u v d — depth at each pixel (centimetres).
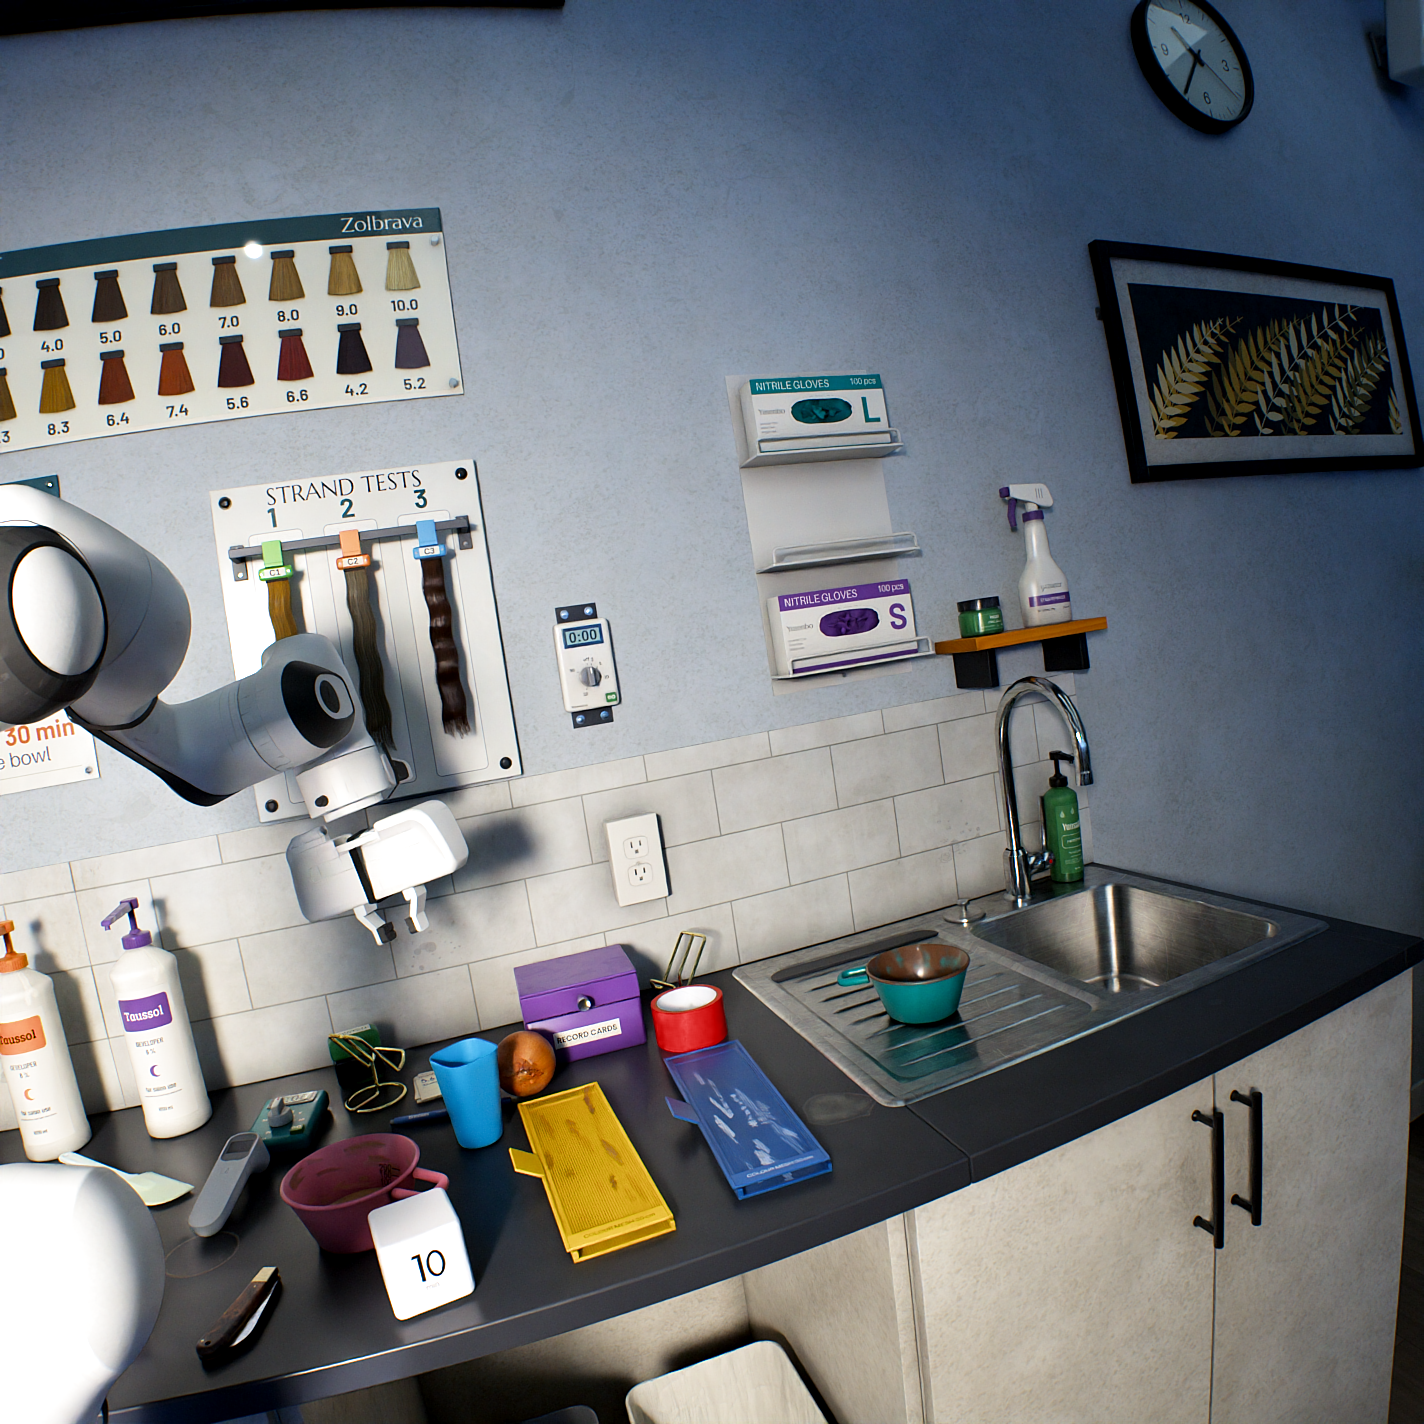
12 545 39.9
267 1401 57.7
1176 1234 85.4
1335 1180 93.7
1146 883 137.5
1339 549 177.3
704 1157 82.7
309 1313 65.4
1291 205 174.8
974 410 148.0
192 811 112.9
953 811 146.1
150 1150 96.7
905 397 143.9
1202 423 162.8
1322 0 182.6
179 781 77.4
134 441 110.1
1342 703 177.6
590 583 128.7
